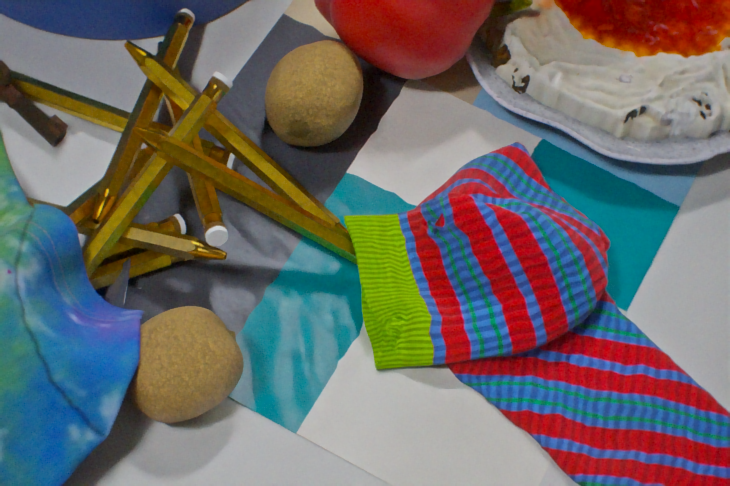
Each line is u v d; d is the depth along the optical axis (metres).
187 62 0.818
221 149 0.777
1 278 0.672
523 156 0.789
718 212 0.808
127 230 0.733
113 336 0.692
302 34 0.834
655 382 0.744
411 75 0.795
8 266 0.677
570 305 0.739
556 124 0.793
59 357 0.670
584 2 0.830
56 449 0.671
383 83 0.824
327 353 0.740
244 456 0.710
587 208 0.798
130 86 0.806
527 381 0.738
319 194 0.784
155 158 0.730
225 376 0.691
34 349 0.668
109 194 0.730
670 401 0.738
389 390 0.734
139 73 0.811
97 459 0.701
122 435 0.708
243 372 0.730
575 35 0.820
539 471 0.722
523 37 0.819
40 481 0.671
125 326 0.701
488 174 0.770
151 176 0.729
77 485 0.693
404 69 0.789
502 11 0.815
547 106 0.817
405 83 0.826
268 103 0.778
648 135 0.809
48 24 0.811
